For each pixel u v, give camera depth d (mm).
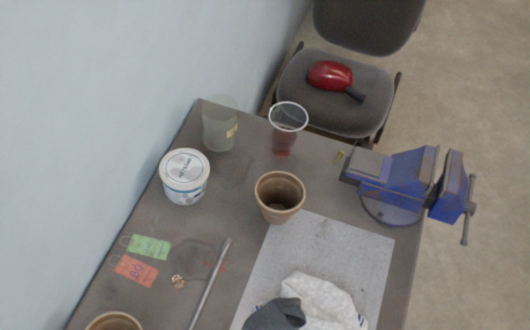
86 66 862
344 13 2466
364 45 2524
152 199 1296
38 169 820
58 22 748
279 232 1267
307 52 2561
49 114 801
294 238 1261
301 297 1122
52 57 761
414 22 2382
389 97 2422
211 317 1135
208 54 1492
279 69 2821
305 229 1277
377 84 2454
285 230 1272
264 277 1197
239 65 1900
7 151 729
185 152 1281
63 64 794
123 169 1155
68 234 995
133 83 1062
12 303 875
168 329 1113
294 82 2398
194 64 1399
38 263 917
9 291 853
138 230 1243
